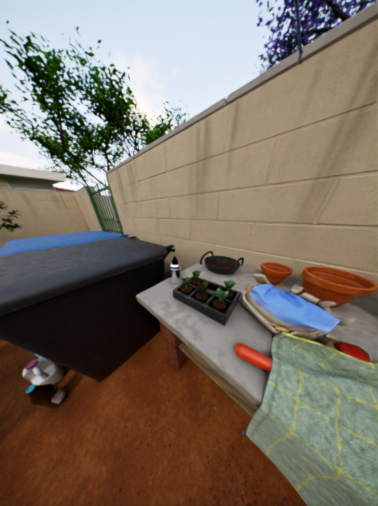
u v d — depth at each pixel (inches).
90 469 18.57
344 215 15.62
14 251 25.65
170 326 13.44
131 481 17.70
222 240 28.60
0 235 83.04
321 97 13.42
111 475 18.13
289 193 18.10
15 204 83.32
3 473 18.38
